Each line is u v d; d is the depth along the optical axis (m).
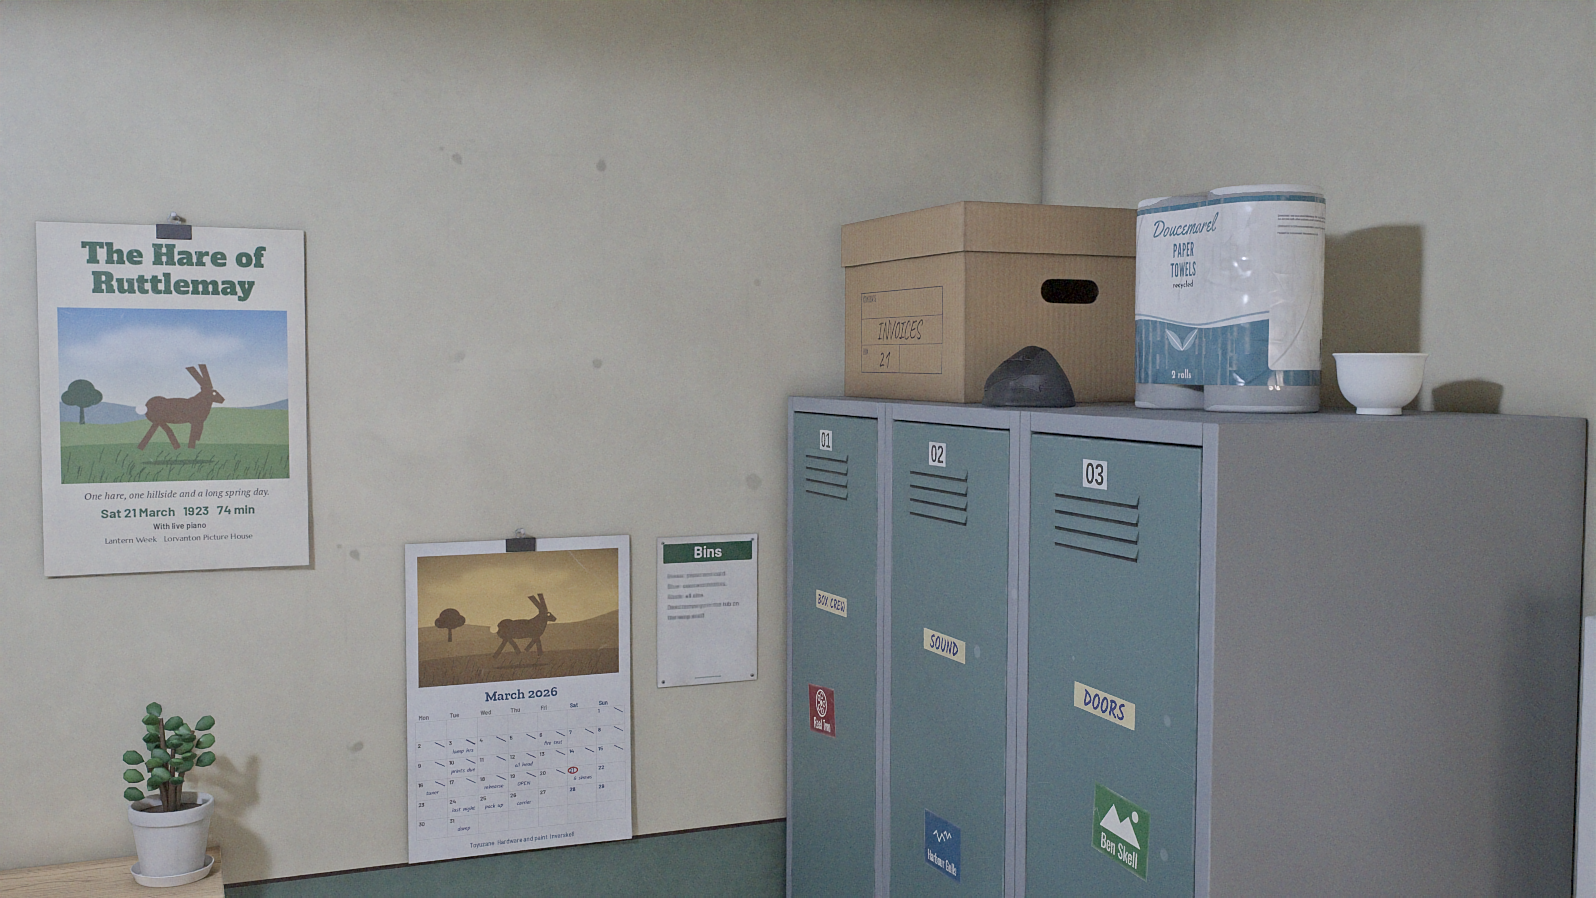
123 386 1.834
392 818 1.989
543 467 2.040
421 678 1.987
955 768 1.699
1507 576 1.391
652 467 2.098
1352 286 1.703
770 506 2.167
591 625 2.070
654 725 2.119
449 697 2.002
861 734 1.932
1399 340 1.639
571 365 2.048
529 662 2.040
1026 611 1.550
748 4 2.115
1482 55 1.528
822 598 2.041
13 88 1.779
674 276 2.096
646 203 2.075
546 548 2.041
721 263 2.120
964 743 1.678
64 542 1.818
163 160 1.844
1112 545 1.404
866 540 1.908
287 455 1.908
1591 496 1.420
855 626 1.944
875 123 2.198
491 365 2.007
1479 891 1.399
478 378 2.001
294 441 1.910
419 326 1.969
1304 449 1.296
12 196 1.785
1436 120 1.585
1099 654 1.428
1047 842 1.520
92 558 1.830
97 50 1.810
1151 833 1.356
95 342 1.820
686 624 2.125
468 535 2.007
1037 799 1.536
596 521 2.072
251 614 1.910
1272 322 1.488
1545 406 1.466
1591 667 1.270
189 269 1.855
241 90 1.873
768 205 2.142
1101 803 1.428
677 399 2.107
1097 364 1.875
